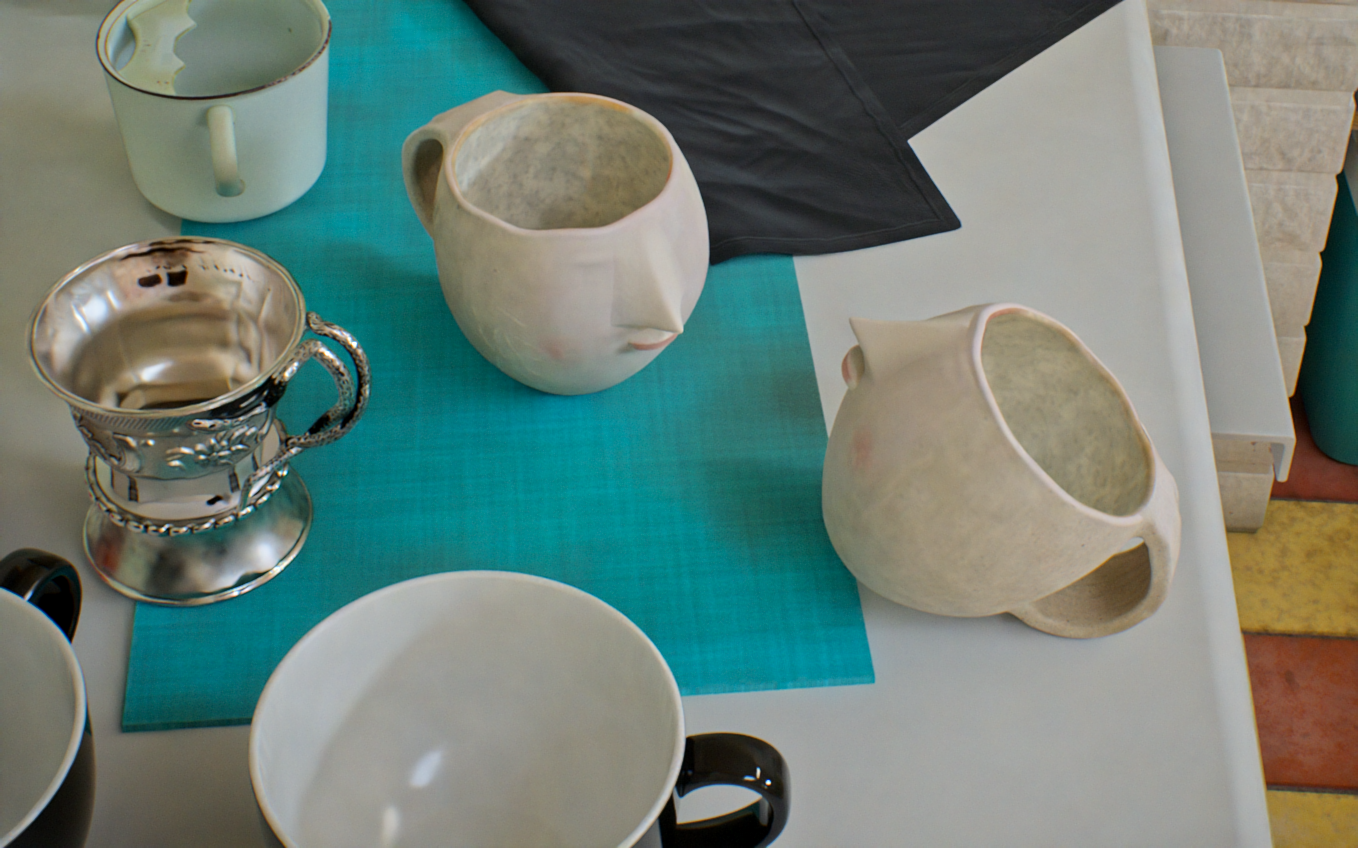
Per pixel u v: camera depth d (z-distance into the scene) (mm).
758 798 740
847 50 1061
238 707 758
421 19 1068
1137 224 971
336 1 1078
